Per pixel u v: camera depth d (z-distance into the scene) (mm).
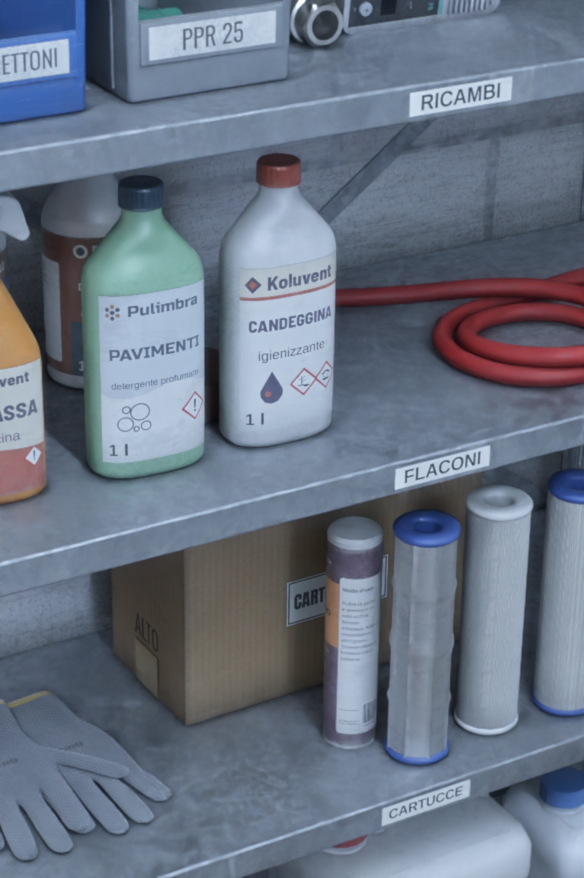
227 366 1898
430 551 2014
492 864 2217
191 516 1813
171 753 2130
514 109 2351
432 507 2231
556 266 2328
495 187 2379
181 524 1811
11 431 1794
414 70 1794
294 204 1849
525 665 2284
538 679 2200
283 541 2143
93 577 2310
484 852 2214
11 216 1734
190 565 2095
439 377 2067
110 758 2112
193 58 1709
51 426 1960
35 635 2301
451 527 2030
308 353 1904
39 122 1657
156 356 1825
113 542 1783
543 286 2185
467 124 2327
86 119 1665
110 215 1962
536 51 1849
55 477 1870
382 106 1749
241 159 2200
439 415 1992
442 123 2309
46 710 2184
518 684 2164
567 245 2384
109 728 2168
